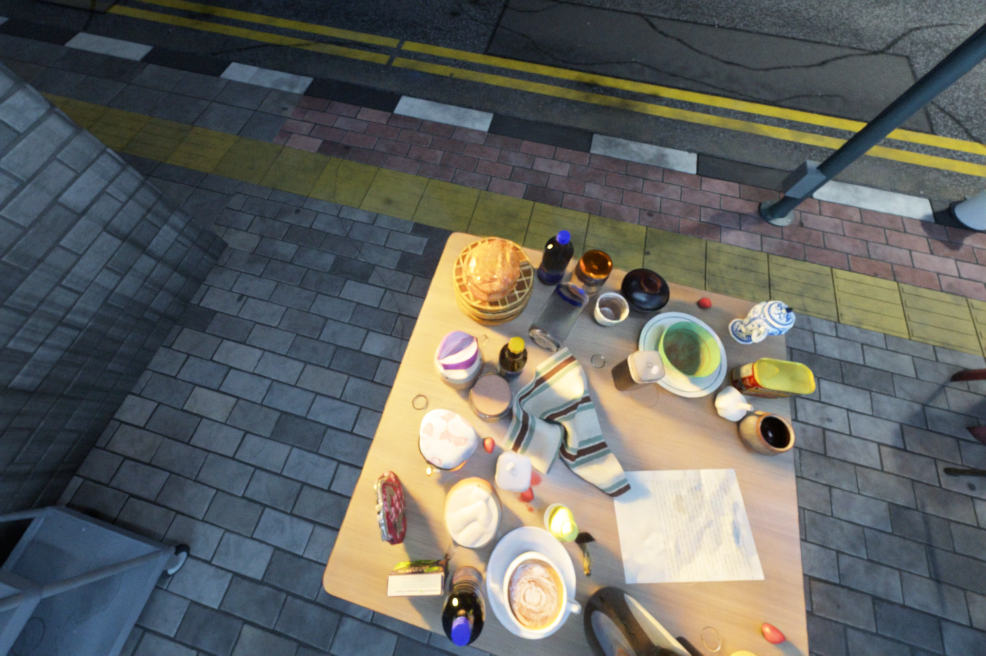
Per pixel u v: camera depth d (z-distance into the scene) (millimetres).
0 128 938
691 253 1701
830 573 1197
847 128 2039
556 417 632
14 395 1094
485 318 721
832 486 1304
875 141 1333
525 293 707
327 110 2100
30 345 1102
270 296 1612
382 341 1525
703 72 2233
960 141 1998
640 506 622
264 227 1762
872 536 1239
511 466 543
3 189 969
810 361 1490
